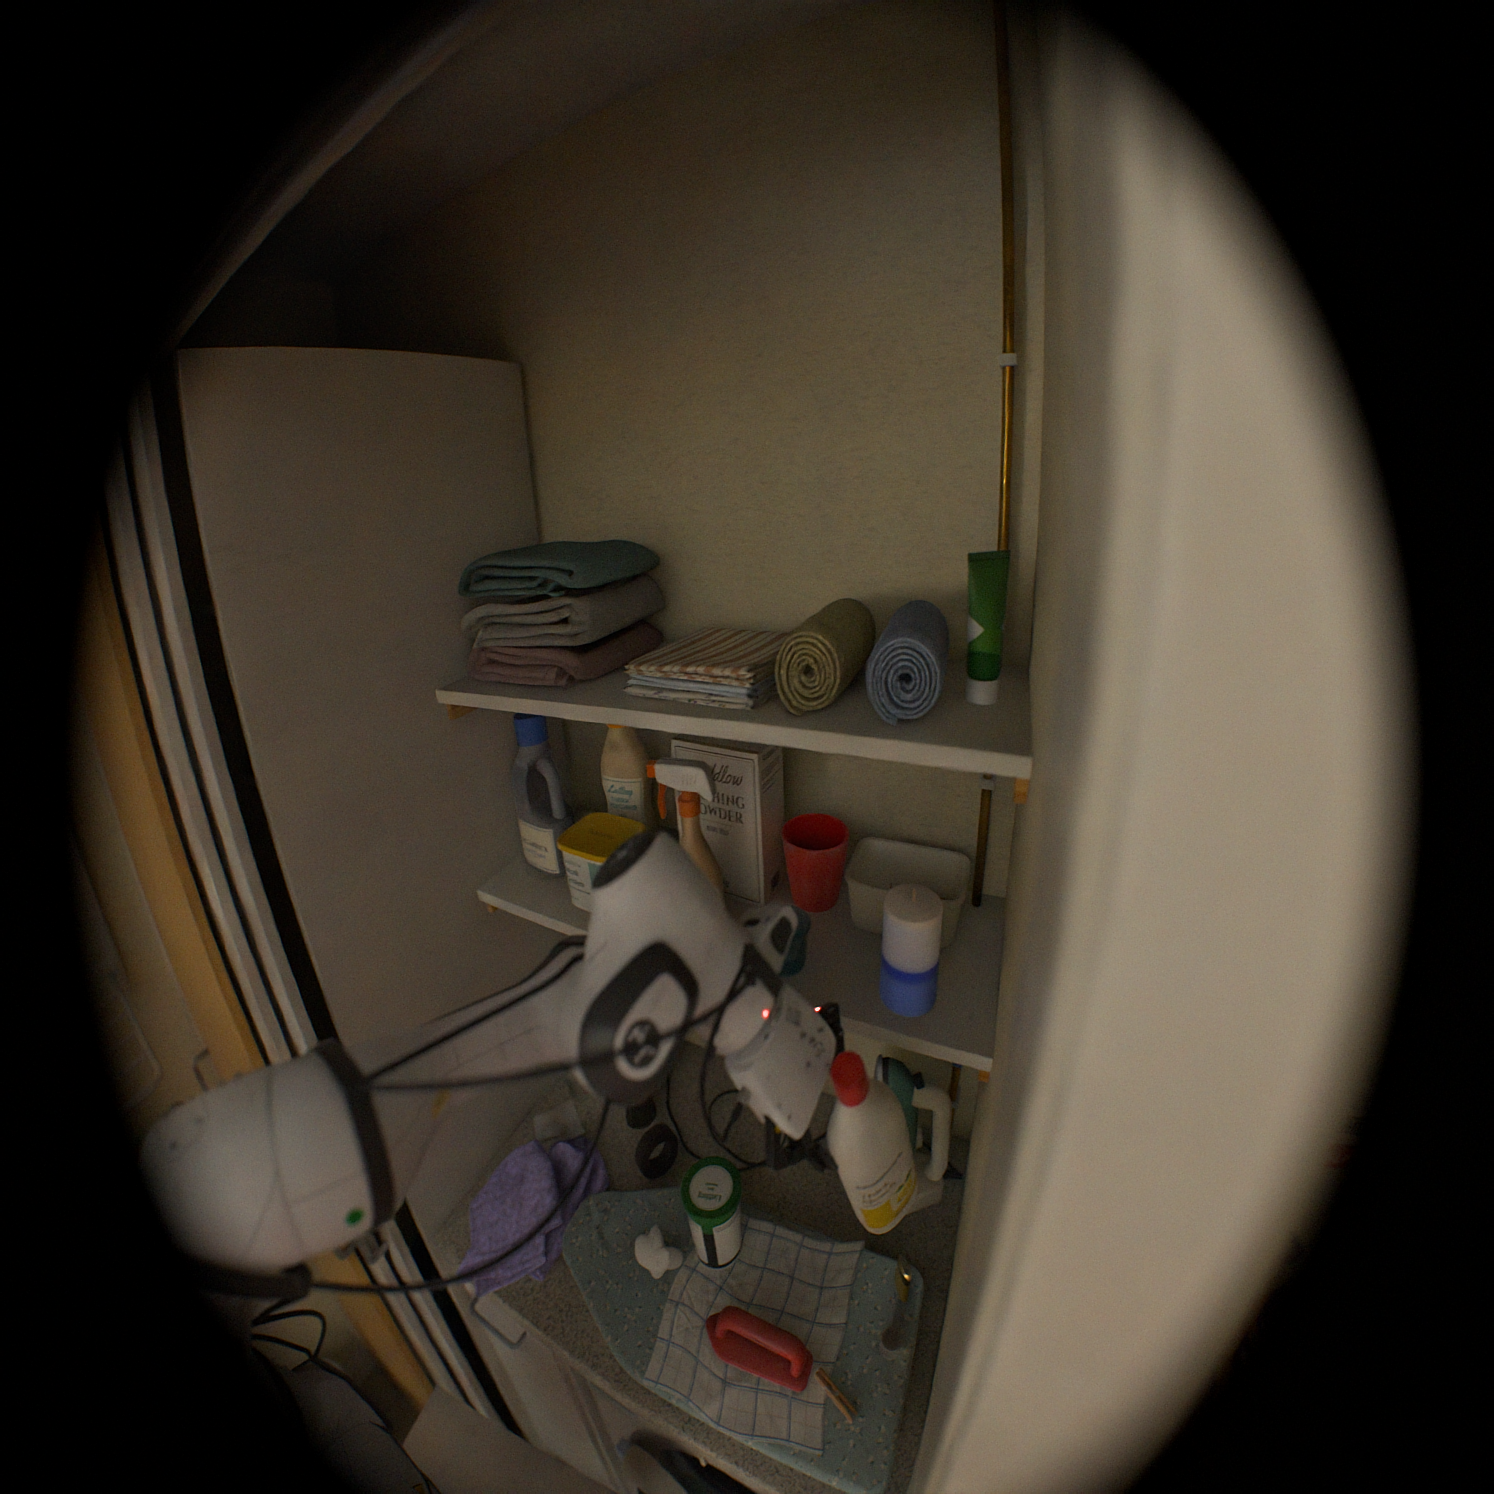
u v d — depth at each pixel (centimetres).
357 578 75.2
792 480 84.3
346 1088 32.5
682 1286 82.1
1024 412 68.0
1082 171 14.6
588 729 117.5
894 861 90.3
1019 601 75.1
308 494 67.0
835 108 65.6
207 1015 85.8
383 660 80.4
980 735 57.4
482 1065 47.2
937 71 59.1
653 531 97.3
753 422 84.2
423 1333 97.4
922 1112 107.9
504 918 107.4
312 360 64.4
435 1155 94.2
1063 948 13.7
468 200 93.5
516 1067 49.5
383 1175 32.9
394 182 84.6
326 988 75.0
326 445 68.3
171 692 57.9
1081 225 15.6
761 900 90.7
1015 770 53.2
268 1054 76.8
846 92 64.4
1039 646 54.1
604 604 81.3
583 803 124.6
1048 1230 14.4
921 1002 69.4
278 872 121.6
